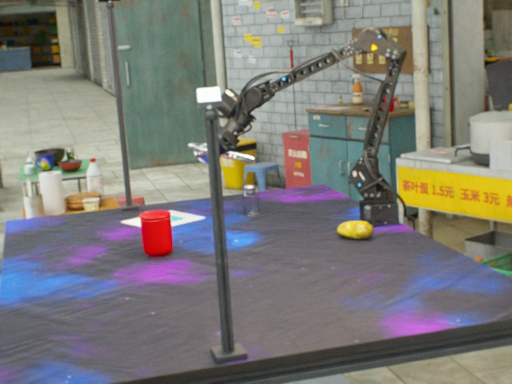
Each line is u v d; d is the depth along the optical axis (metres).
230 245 2.553
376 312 1.903
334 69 7.269
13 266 2.487
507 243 4.925
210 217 2.935
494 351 3.977
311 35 7.427
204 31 9.682
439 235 6.046
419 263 2.244
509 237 4.912
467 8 6.276
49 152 7.066
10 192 8.842
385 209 2.637
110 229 2.861
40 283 2.300
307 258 2.361
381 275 2.165
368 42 2.555
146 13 9.464
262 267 2.305
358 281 2.129
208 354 1.729
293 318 1.901
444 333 1.778
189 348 1.768
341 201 3.042
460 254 2.299
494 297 1.946
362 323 1.842
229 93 2.764
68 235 2.818
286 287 2.121
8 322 2.005
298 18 7.358
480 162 4.169
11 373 1.702
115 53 3.055
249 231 2.705
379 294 2.021
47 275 2.371
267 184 8.281
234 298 2.065
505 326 1.810
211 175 1.636
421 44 4.802
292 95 7.763
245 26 8.143
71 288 2.236
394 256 2.323
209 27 9.688
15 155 11.526
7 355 1.799
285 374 1.727
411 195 4.500
